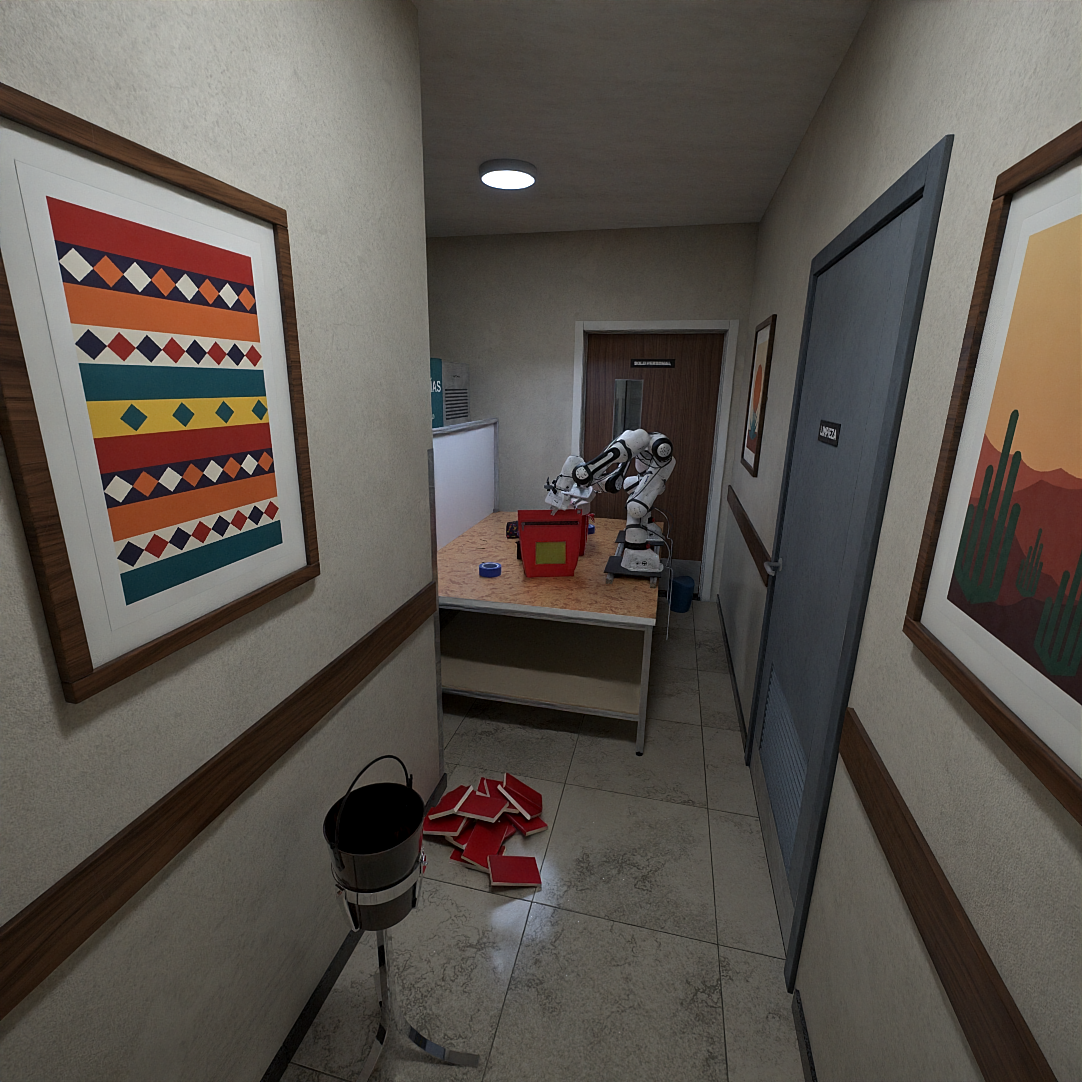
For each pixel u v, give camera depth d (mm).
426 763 2192
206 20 962
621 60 1911
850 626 1328
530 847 2101
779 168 2835
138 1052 990
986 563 798
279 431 1205
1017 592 724
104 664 859
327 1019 1524
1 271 681
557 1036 1493
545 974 1650
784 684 2005
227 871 1172
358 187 1441
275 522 1215
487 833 2070
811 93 2105
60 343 764
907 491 1111
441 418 3810
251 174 1088
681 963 1687
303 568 1310
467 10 1665
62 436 776
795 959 1571
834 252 1738
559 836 2155
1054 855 639
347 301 1434
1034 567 694
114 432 848
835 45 1807
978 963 736
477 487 3956
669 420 4341
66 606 788
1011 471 757
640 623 2442
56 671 804
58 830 824
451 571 2985
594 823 2221
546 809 2290
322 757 1484
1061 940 618
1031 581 698
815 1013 1402
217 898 1150
